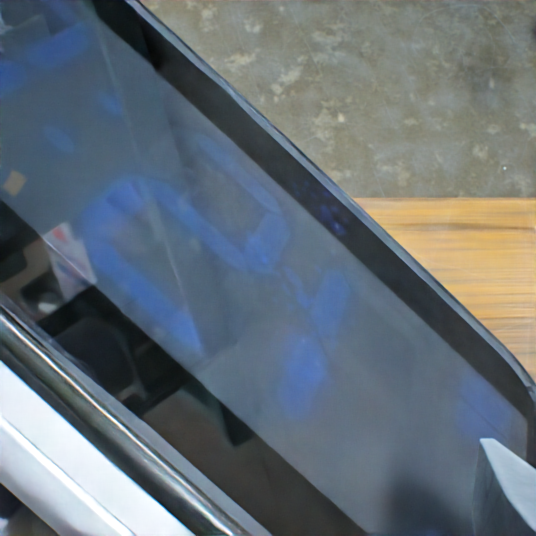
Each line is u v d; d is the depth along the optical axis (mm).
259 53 1456
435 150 1435
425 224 464
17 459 97
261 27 1469
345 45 1472
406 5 1501
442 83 1467
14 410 97
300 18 1478
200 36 1456
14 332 95
